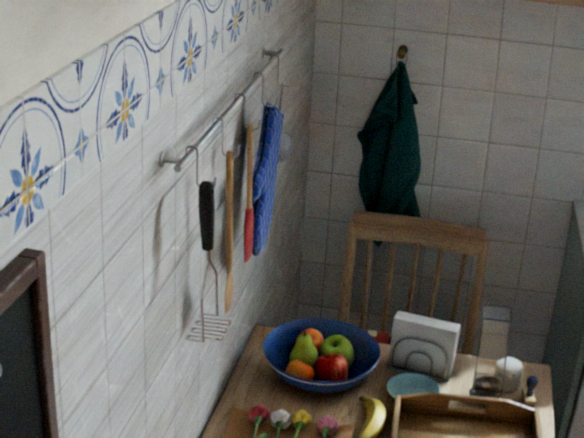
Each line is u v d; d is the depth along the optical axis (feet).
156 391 4.874
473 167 8.566
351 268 8.423
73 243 3.564
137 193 4.238
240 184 6.267
